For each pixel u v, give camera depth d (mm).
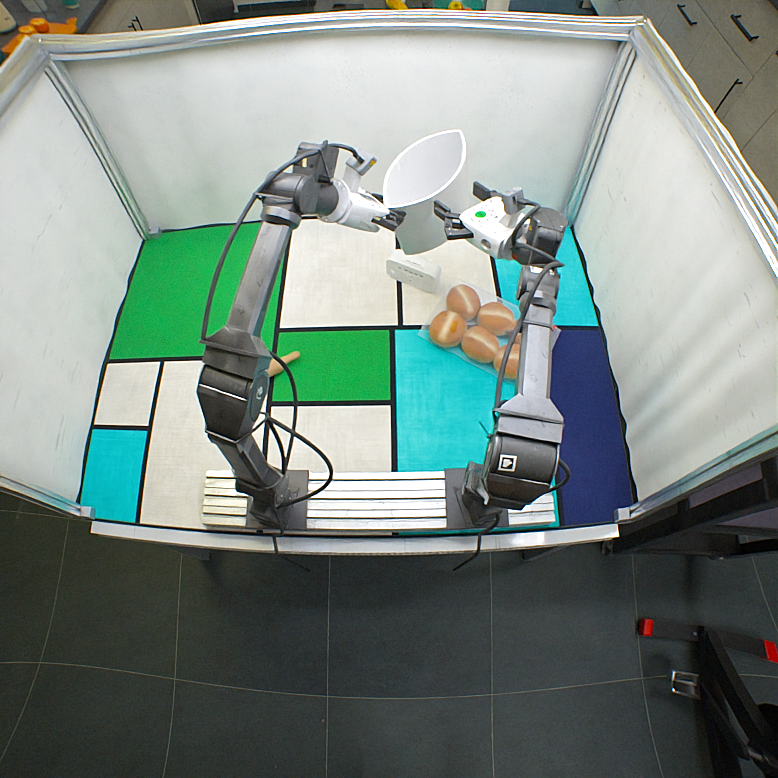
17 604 1681
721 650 1435
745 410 630
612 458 1047
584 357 1165
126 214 1268
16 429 821
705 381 742
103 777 1424
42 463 896
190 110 1015
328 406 1123
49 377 938
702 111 654
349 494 991
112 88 931
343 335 1205
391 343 1192
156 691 1544
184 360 1187
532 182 1252
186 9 3301
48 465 917
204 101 996
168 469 1060
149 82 932
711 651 1449
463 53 906
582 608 1669
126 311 1264
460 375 1150
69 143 947
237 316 622
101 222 1135
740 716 1293
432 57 923
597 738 1443
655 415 925
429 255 1313
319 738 1479
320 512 976
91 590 1716
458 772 1414
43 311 918
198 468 1061
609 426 1082
